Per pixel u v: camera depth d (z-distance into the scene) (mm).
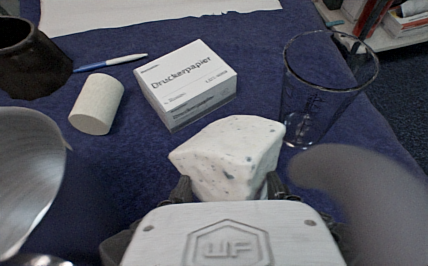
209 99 382
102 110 363
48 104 434
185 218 135
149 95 381
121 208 331
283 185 202
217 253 107
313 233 117
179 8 574
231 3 573
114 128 403
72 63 498
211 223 128
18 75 411
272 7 557
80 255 237
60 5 595
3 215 293
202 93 362
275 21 531
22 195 304
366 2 1046
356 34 1131
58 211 186
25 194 307
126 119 409
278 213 133
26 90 431
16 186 294
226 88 388
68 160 203
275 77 440
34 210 325
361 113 389
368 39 1129
